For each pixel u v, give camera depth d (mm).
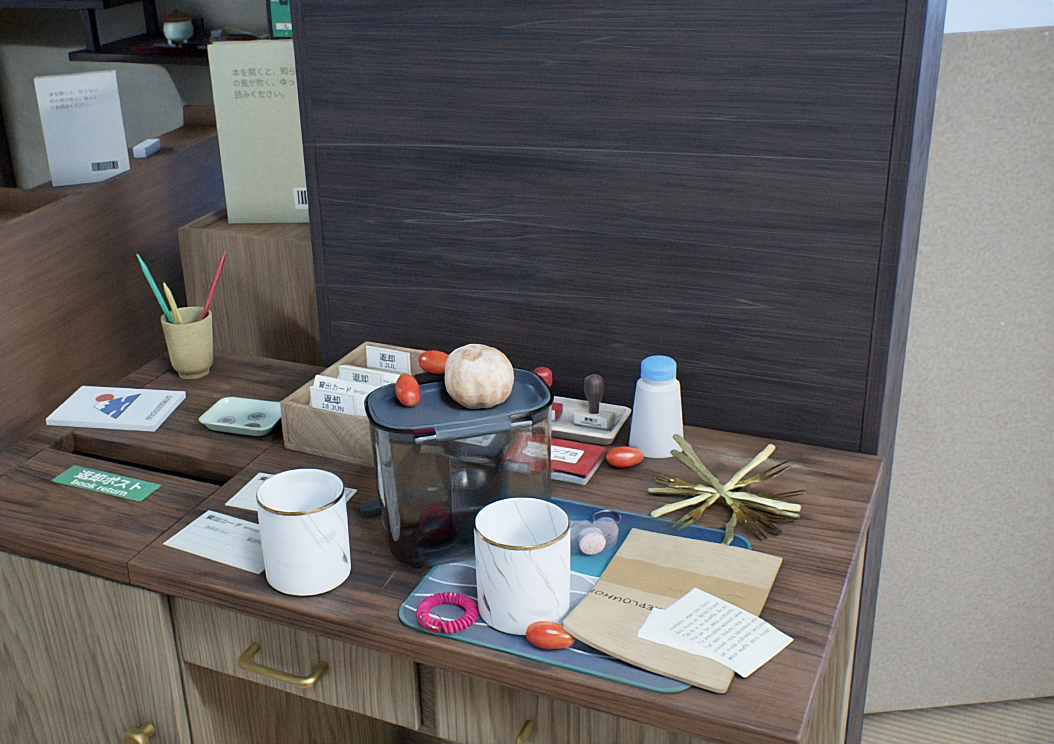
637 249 1419
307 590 1166
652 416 1366
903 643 1928
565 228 1450
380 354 1498
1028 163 1625
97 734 1387
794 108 1278
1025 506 1842
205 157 2503
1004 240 1667
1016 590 1903
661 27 1308
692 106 1326
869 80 1234
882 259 1296
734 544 1206
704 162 1343
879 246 1292
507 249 1497
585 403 1489
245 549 1252
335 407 1397
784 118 1286
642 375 1368
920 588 1888
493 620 1095
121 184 2256
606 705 1029
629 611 1105
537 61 1387
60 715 1406
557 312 1499
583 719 1072
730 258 1372
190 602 1254
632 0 1311
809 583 1144
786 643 1063
